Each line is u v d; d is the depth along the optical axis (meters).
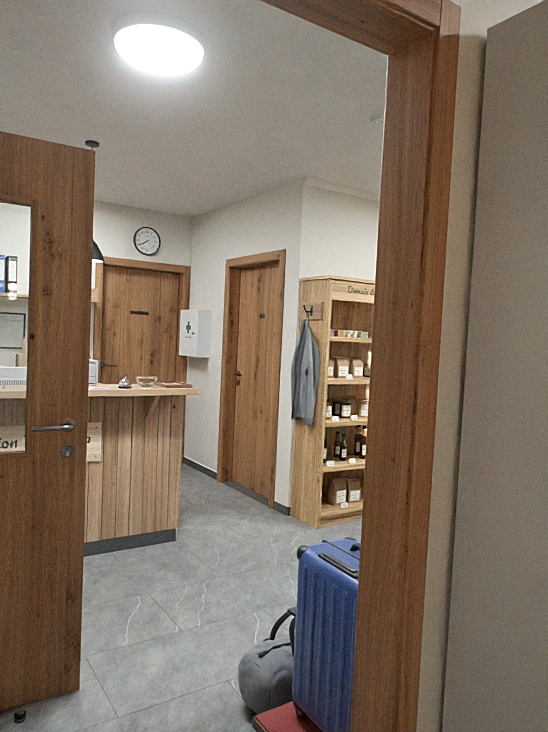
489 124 1.213
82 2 2.156
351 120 3.189
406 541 1.208
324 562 1.742
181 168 4.279
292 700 2.066
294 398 4.341
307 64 2.561
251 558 3.618
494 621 1.191
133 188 4.951
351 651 1.602
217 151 3.841
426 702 1.294
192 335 5.674
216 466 5.543
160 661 2.442
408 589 1.212
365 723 1.298
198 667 2.411
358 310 4.760
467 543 1.250
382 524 1.259
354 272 4.728
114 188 4.983
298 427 4.440
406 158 1.209
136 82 2.830
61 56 2.595
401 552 1.210
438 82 1.155
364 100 2.916
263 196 4.868
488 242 1.212
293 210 4.492
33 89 2.973
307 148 3.695
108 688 2.242
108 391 3.339
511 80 1.170
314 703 1.754
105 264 5.597
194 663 2.439
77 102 3.117
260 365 5.092
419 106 1.180
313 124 3.276
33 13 2.248
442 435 1.260
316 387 4.221
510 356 1.166
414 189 1.190
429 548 1.263
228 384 5.419
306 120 3.220
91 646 2.532
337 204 4.579
